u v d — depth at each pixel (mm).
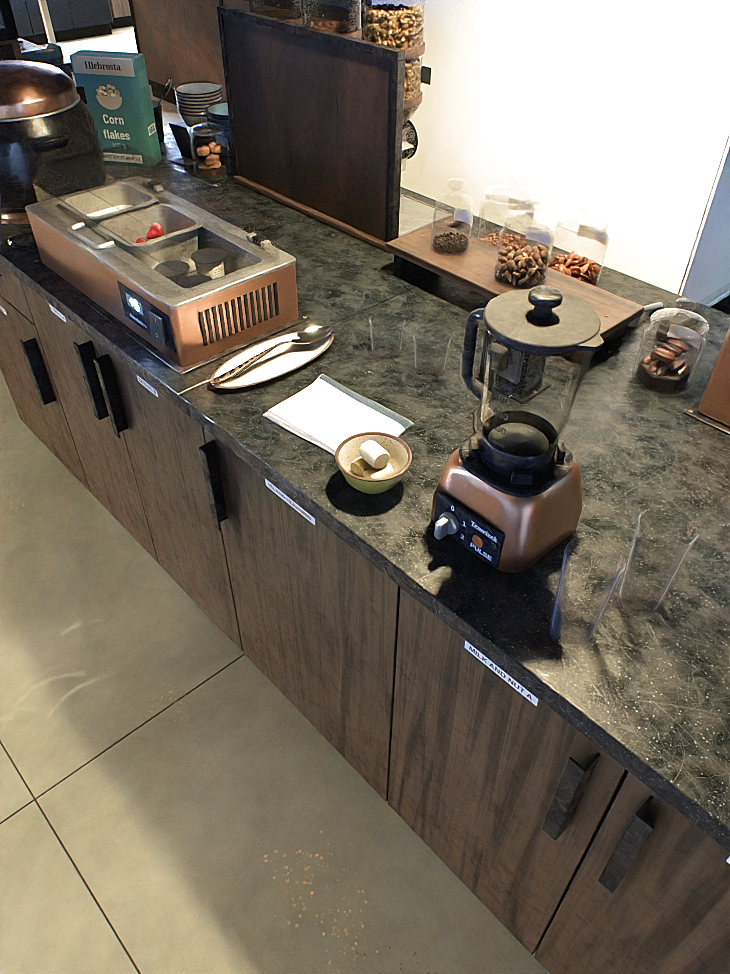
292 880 1557
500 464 938
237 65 1848
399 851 1601
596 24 1513
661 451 1196
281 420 1243
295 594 1411
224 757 1759
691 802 773
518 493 925
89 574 2182
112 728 1814
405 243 1612
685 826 848
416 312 1529
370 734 1456
